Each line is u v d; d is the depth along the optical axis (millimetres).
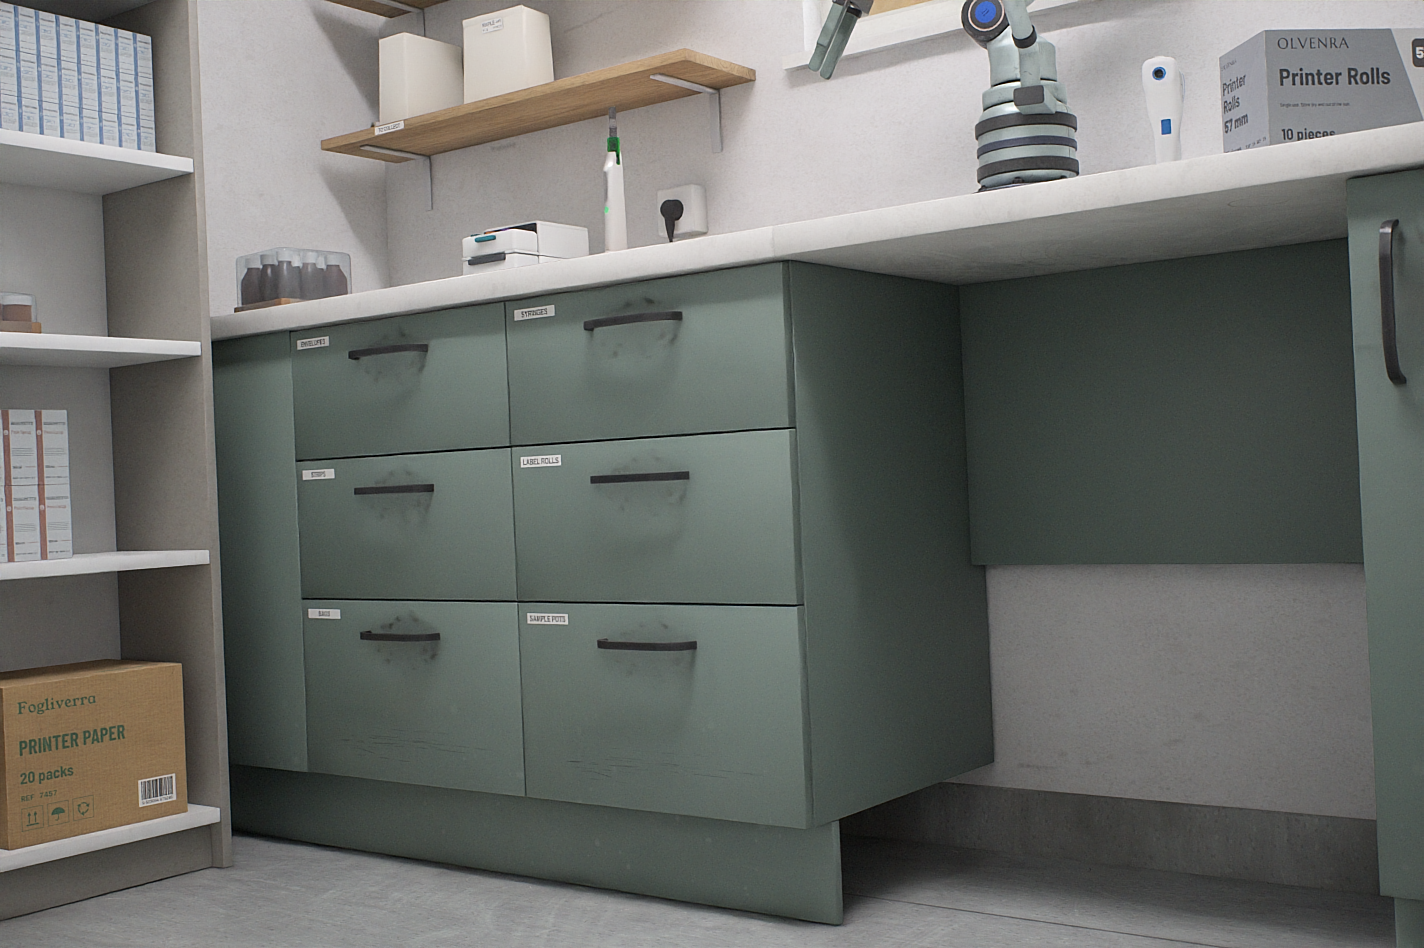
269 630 2704
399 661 2509
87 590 2702
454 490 2427
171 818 2515
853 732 2145
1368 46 1707
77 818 2411
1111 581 2361
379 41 3043
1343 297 2096
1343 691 2163
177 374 2633
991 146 2171
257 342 2709
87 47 2528
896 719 2236
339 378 2583
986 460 2415
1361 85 1706
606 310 2236
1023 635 2449
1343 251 2095
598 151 2950
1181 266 2227
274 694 2699
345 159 3220
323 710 2623
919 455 2319
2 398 2596
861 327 2205
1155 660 2322
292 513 2661
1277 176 1653
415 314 2500
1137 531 2273
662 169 2859
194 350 2582
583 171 2973
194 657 2619
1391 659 1613
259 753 2727
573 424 2278
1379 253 1578
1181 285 2227
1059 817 2412
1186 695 2295
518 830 2442
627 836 2310
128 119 2583
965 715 2398
